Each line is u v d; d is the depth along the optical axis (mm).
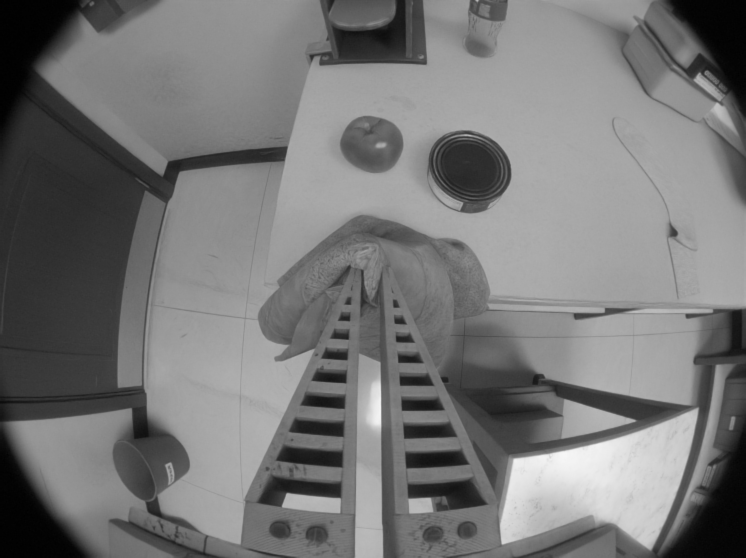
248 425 1052
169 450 936
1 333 358
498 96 344
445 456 73
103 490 662
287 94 847
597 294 288
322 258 146
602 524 251
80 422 666
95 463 678
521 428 695
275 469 61
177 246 1217
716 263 273
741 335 793
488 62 358
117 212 932
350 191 329
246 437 1042
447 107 344
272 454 64
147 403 1090
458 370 1043
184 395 1088
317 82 367
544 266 299
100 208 831
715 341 913
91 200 775
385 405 88
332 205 328
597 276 292
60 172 587
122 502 745
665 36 210
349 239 137
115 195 904
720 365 717
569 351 1018
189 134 1018
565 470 283
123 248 992
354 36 374
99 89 617
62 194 618
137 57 551
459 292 289
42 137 456
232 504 982
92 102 640
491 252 306
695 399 874
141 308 1122
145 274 1146
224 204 1234
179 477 931
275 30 583
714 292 266
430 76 356
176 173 1276
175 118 901
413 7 386
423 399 84
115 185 893
